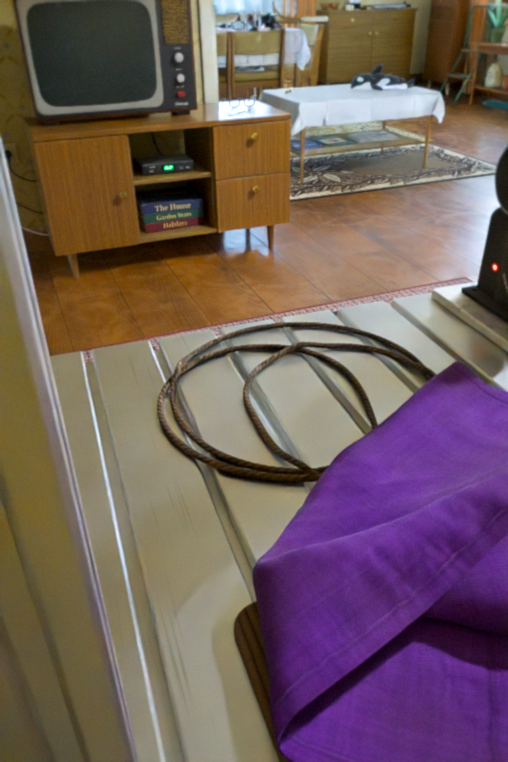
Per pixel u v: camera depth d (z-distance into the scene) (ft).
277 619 0.967
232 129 8.515
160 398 1.601
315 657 0.923
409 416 1.468
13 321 0.198
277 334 1.923
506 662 0.965
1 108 8.810
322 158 14.831
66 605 0.267
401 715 0.899
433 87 24.852
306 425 1.522
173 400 1.592
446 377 1.602
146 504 1.298
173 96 8.476
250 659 0.983
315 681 0.897
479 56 22.762
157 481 1.358
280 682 0.896
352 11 22.145
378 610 0.985
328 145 13.368
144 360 1.801
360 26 22.546
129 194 8.430
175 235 9.019
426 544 1.058
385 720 0.893
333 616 0.967
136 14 7.836
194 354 1.798
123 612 1.074
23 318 0.200
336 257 9.468
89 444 1.472
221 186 8.848
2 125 8.916
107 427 1.595
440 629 1.018
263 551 1.185
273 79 17.308
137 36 7.953
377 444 1.380
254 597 1.144
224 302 8.176
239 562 1.214
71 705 0.302
